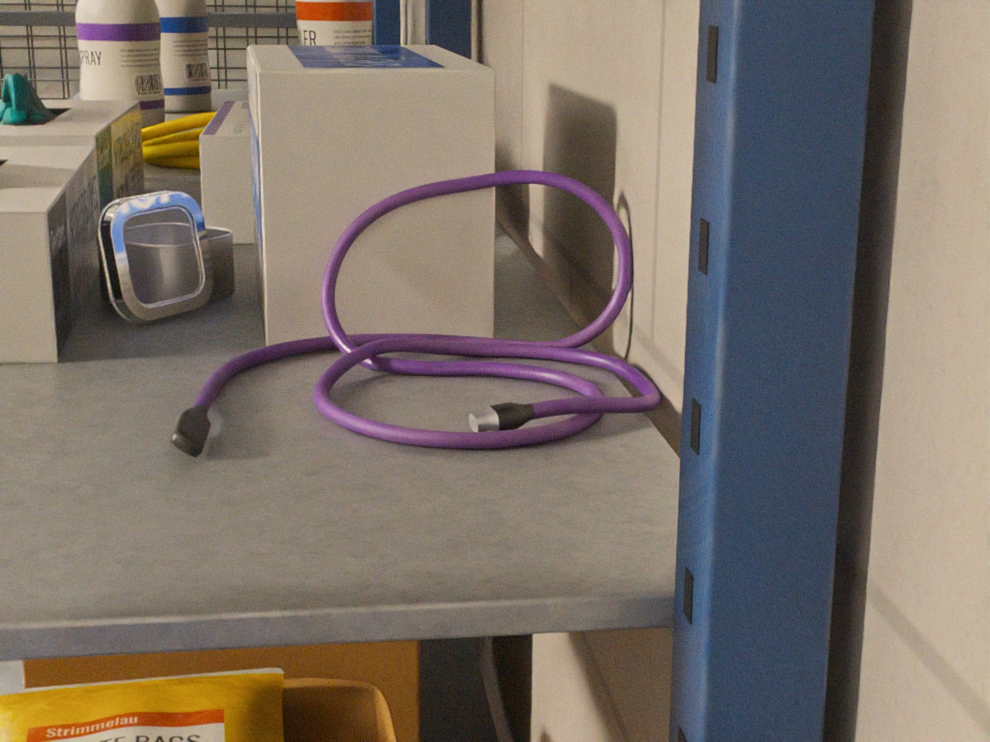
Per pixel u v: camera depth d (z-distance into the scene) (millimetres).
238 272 889
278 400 634
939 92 358
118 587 445
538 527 495
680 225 606
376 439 584
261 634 431
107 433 588
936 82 359
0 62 2399
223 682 893
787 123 375
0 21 2367
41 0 2453
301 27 1690
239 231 972
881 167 395
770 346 390
